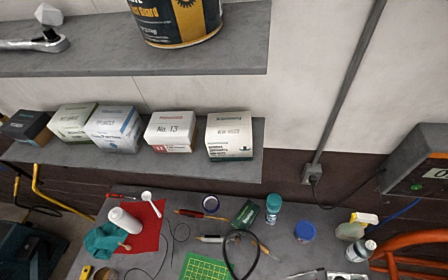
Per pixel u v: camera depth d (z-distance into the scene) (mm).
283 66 538
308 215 1072
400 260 1133
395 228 1207
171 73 326
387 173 737
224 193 1223
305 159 834
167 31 330
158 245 1077
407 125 620
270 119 693
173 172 607
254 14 396
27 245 1619
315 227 1034
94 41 416
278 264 961
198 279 964
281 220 1075
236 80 595
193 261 1011
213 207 1162
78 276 1040
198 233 1089
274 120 694
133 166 639
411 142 626
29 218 2304
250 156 583
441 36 429
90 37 430
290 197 1122
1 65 405
